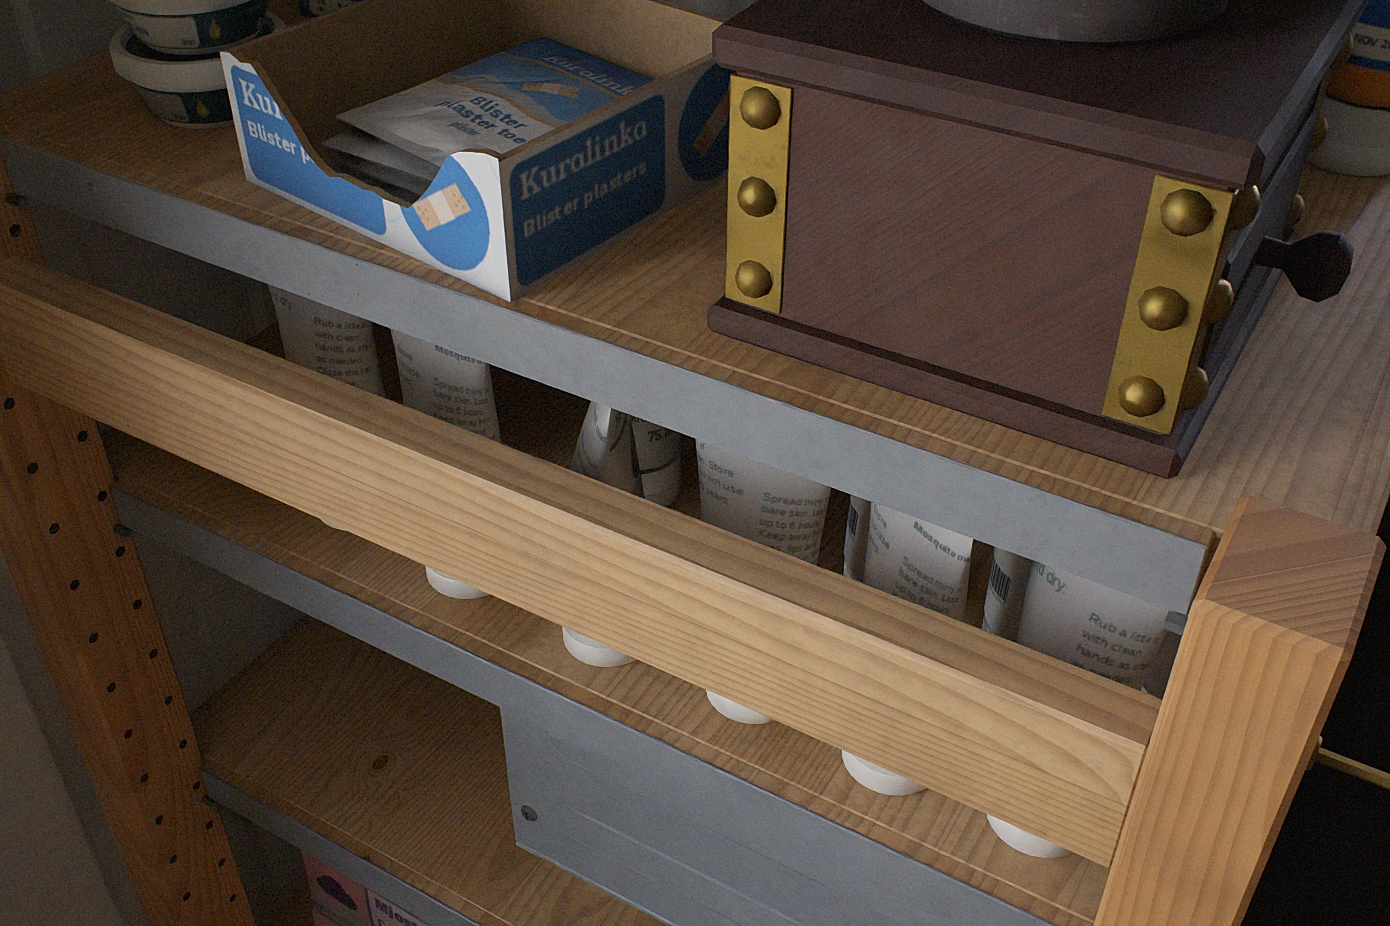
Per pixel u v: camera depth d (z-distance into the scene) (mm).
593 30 512
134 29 490
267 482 486
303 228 453
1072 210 330
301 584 562
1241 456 359
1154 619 391
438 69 523
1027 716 356
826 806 470
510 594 446
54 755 718
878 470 371
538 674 517
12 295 508
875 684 379
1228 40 342
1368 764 593
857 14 355
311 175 452
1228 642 296
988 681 359
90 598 619
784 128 358
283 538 576
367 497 458
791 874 540
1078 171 324
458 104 472
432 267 433
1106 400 351
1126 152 310
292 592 569
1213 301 328
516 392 658
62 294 506
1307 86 326
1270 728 303
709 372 389
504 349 423
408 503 448
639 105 428
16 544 594
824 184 362
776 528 448
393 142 457
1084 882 447
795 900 548
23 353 527
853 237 366
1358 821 566
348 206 447
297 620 845
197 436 493
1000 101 319
